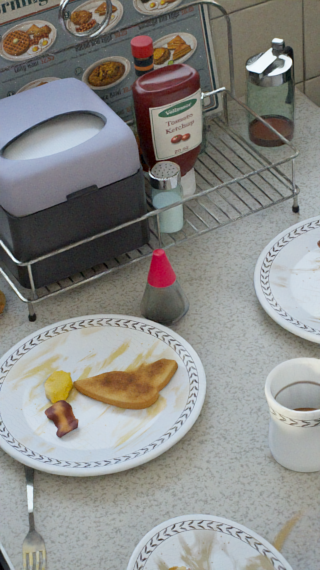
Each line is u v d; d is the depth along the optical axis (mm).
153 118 1675
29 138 1645
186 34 1840
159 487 1447
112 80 1815
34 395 1554
